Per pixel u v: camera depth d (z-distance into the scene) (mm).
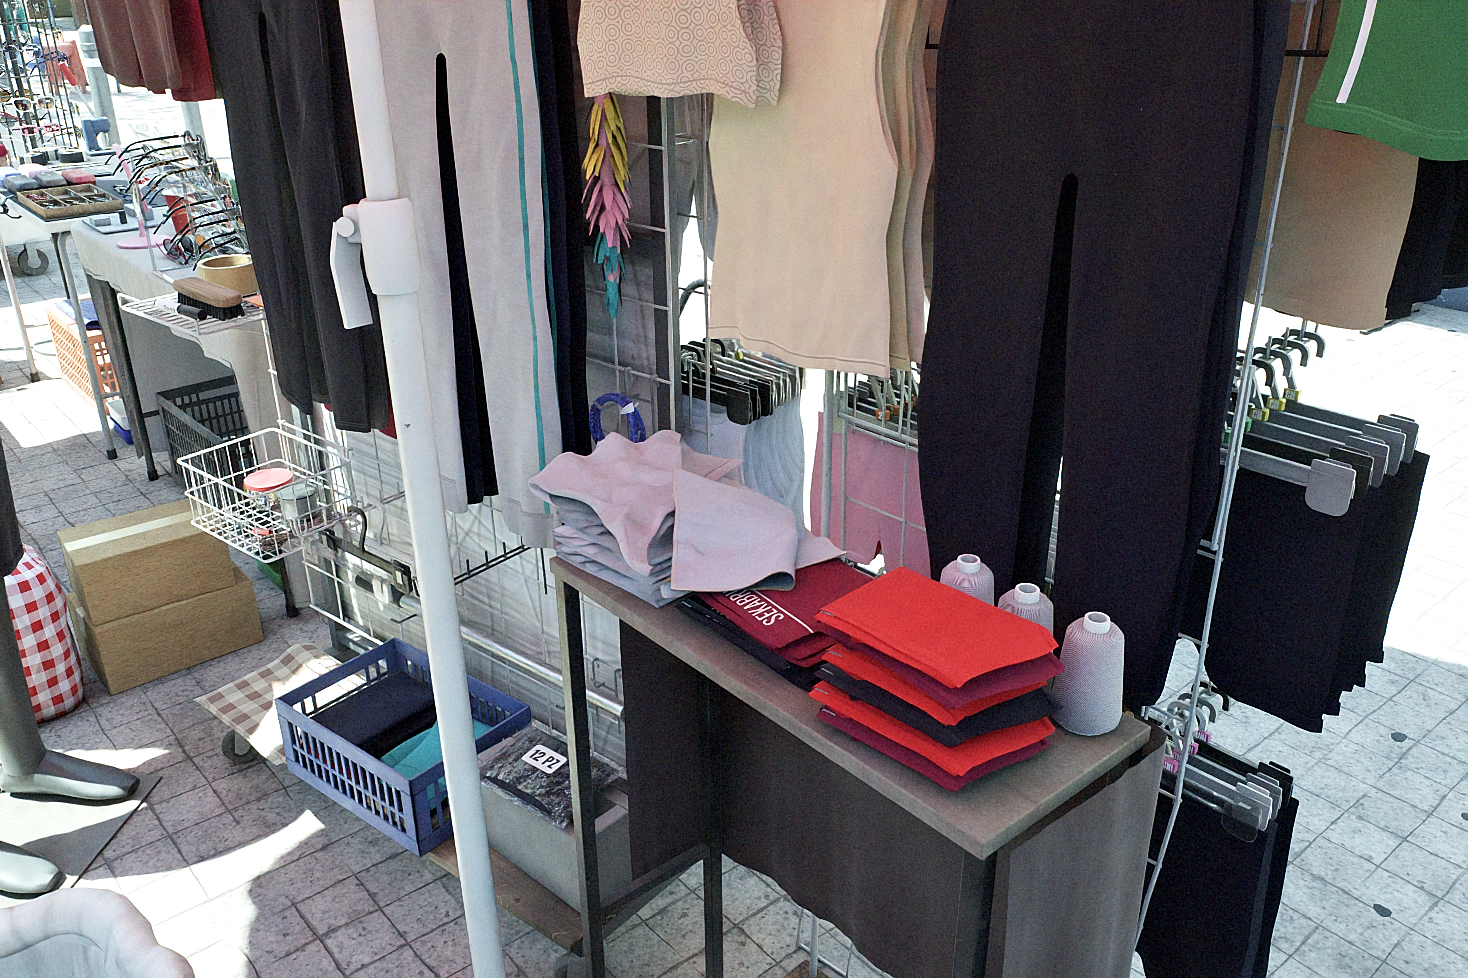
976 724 974
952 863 1374
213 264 2098
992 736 992
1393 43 881
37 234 5685
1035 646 971
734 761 1662
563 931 1775
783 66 1277
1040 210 1107
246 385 2603
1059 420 1236
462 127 1511
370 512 2297
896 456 1545
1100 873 1045
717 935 1754
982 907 970
